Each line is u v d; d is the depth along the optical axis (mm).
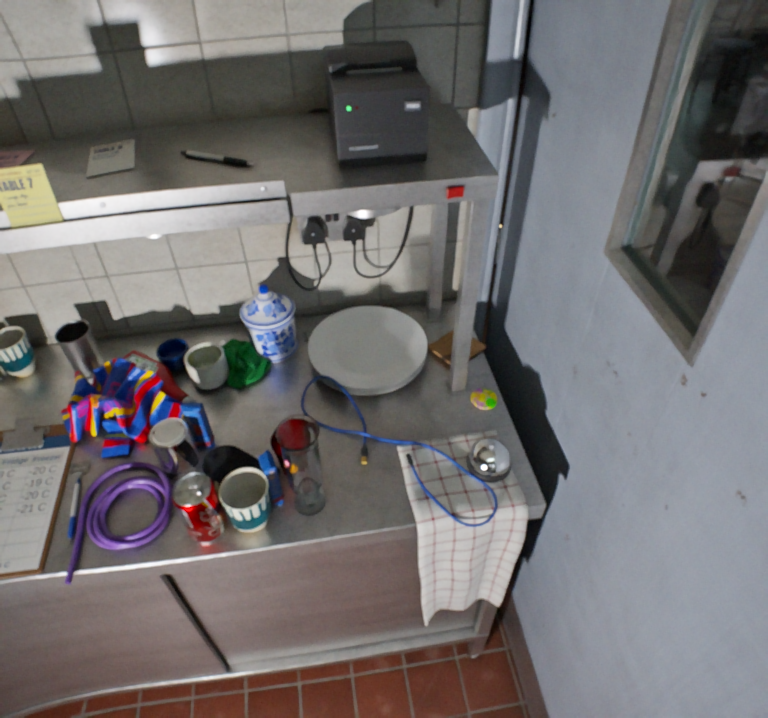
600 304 884
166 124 1029
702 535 682
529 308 1186
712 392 640
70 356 1185
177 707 1534
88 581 935
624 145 761
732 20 6879
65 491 1024
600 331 894
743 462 597
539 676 1392
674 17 613
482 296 1423
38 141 1005
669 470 745
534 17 986
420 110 822
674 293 753
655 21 650
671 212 3463
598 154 835
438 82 1058
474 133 1138
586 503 1019
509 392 1385
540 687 1391
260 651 1404
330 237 1201
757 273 547
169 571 948
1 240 767
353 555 1130
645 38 675
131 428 1098
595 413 944
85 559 926
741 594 617
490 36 994
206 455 1079
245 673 1426
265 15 933
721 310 609
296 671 1612
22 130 987
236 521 916
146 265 1224
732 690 654
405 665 1623
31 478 1040
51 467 1059
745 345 577
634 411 820
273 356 1253
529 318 1193
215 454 1080
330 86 846
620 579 914
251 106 1034
